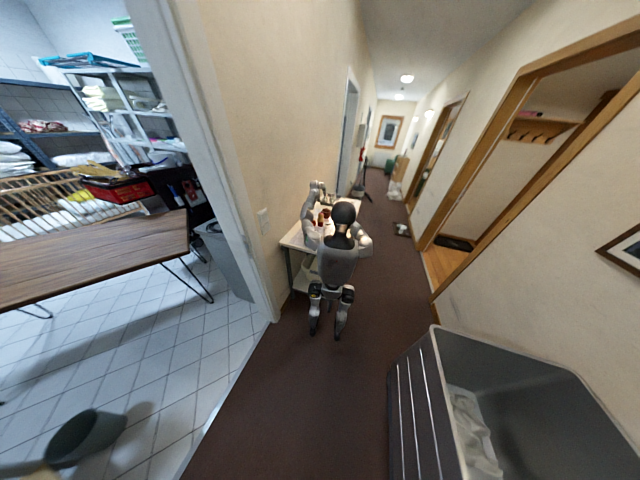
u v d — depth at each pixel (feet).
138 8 1.156
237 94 1.793
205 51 1.357
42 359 3.612
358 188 12.311
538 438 2.125
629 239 1.817
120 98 6.189
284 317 4.894
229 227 2.510
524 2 4.230
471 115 6.056
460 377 2.958
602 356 1.846
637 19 2.142
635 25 2.150
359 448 3.013
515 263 3.108
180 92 1.452
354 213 1.924
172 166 5.595
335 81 4.615
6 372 3.380
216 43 1.455
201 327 4.467
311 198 2.744
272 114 2.430
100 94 5.761
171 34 1.199
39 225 5.713
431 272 7.040
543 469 2.007
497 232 3.635
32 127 6.173
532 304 2.666
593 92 5.077
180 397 3.339
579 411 1.849
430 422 1.838
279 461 2.819
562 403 1.996
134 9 1.166
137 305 4.805
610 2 2.523
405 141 20.880
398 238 9.048
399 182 16.641
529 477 2.111
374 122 21.481
